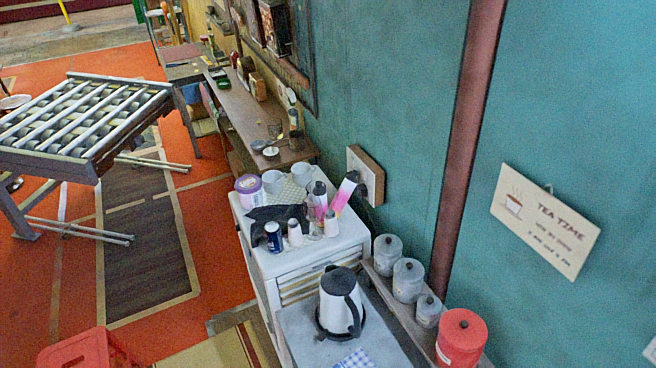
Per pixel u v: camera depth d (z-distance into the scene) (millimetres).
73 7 7519
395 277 1302
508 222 954
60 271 2657
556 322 937
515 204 916
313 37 1738
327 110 1853
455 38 953
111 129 2636
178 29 3686
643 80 613
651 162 638
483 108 947
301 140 2099
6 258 2772
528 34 770
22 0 7146
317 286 1616
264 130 2314
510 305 1072
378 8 1211
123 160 3524
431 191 1255
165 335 2259
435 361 1186
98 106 2812
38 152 2387
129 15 7290
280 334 1671
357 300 1320
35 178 3491
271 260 1477
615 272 757
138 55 5697
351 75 1516
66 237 2879
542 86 777
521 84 820
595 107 694
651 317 719
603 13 635
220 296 2446
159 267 2645
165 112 3005
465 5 892
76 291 2525
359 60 1422
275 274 1452
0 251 2826
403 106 1252
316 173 1874
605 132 692
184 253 2730
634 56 614
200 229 2906
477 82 912
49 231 2962
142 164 3492
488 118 935
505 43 825
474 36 865
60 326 2335
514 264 1008
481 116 960
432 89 1093
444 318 1125
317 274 1580
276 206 1686
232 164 3234
